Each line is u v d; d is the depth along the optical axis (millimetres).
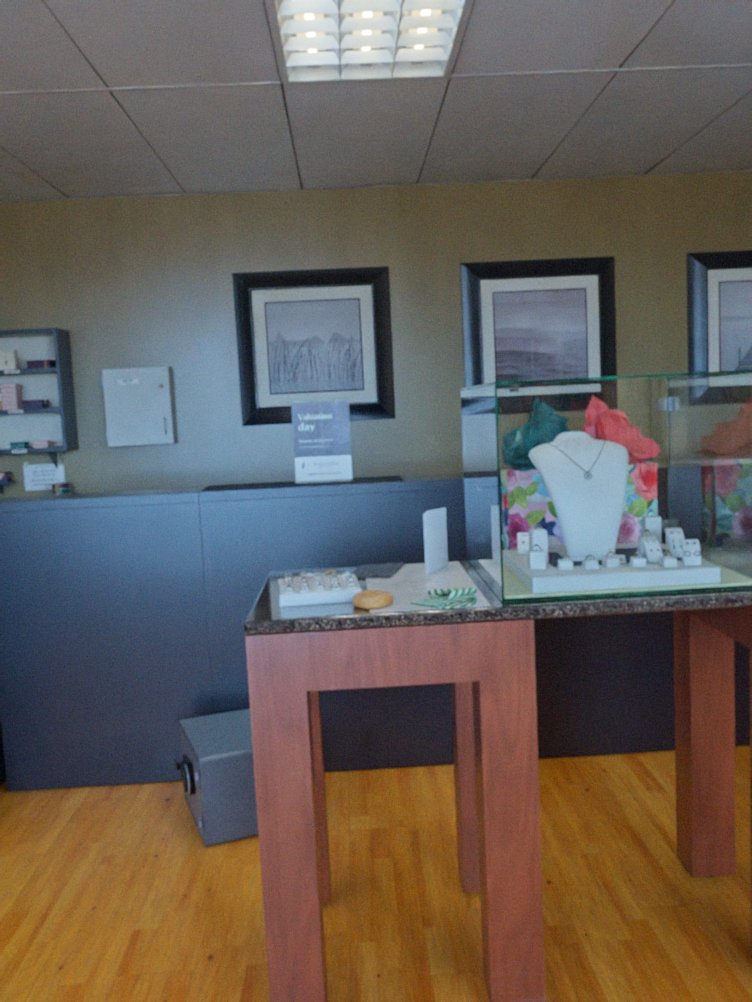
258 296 4653
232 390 4729
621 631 3326
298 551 3249
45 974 2199
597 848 2681
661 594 1915
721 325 4759
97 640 3257
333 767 3340
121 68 2933
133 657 3268
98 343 4677
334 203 4647
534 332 4726
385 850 2733
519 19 2706
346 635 1862
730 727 2414
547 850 2684
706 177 4703
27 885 2630
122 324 4672
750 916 2296
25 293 4637
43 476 4737
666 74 3236
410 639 1868
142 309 4667
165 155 3920
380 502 3242
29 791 3306
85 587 3234
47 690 3269
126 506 3209
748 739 3389
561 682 3338
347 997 2057
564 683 3339
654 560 2014
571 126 3793
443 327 4735
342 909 2421
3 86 3040
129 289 4654
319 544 3250
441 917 2360
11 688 3263
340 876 2593
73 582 3231
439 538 2341
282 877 1913
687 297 4759
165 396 4621
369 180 4527
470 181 4657
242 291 4651
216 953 2250
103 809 3121
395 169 4340
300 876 1914
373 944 2256
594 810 2930
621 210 4705
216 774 2791
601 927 2280
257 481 4784
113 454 4741
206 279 4663
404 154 4088
